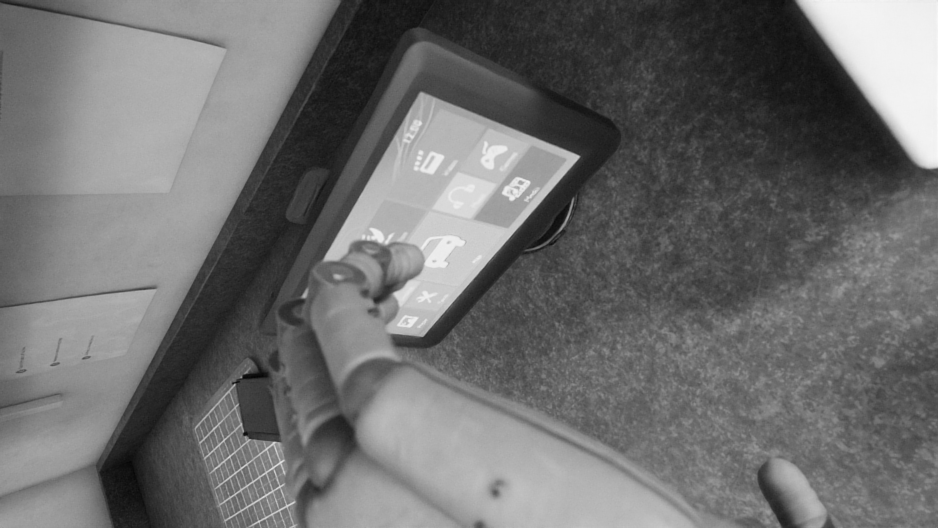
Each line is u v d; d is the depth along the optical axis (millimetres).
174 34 340
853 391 249
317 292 126
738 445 287
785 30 249
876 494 248
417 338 326
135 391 849
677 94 286
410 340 326
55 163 382
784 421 270
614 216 319
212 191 498
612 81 310
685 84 282
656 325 310
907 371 235
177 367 796
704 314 291
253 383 653
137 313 630
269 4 353
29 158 368
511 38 353
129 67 343
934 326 227
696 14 275
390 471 98
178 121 402
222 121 426
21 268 468
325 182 232
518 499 85
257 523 729
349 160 210
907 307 232
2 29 288
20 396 682
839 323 249
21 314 524
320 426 113
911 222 228
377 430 94
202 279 608
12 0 280
